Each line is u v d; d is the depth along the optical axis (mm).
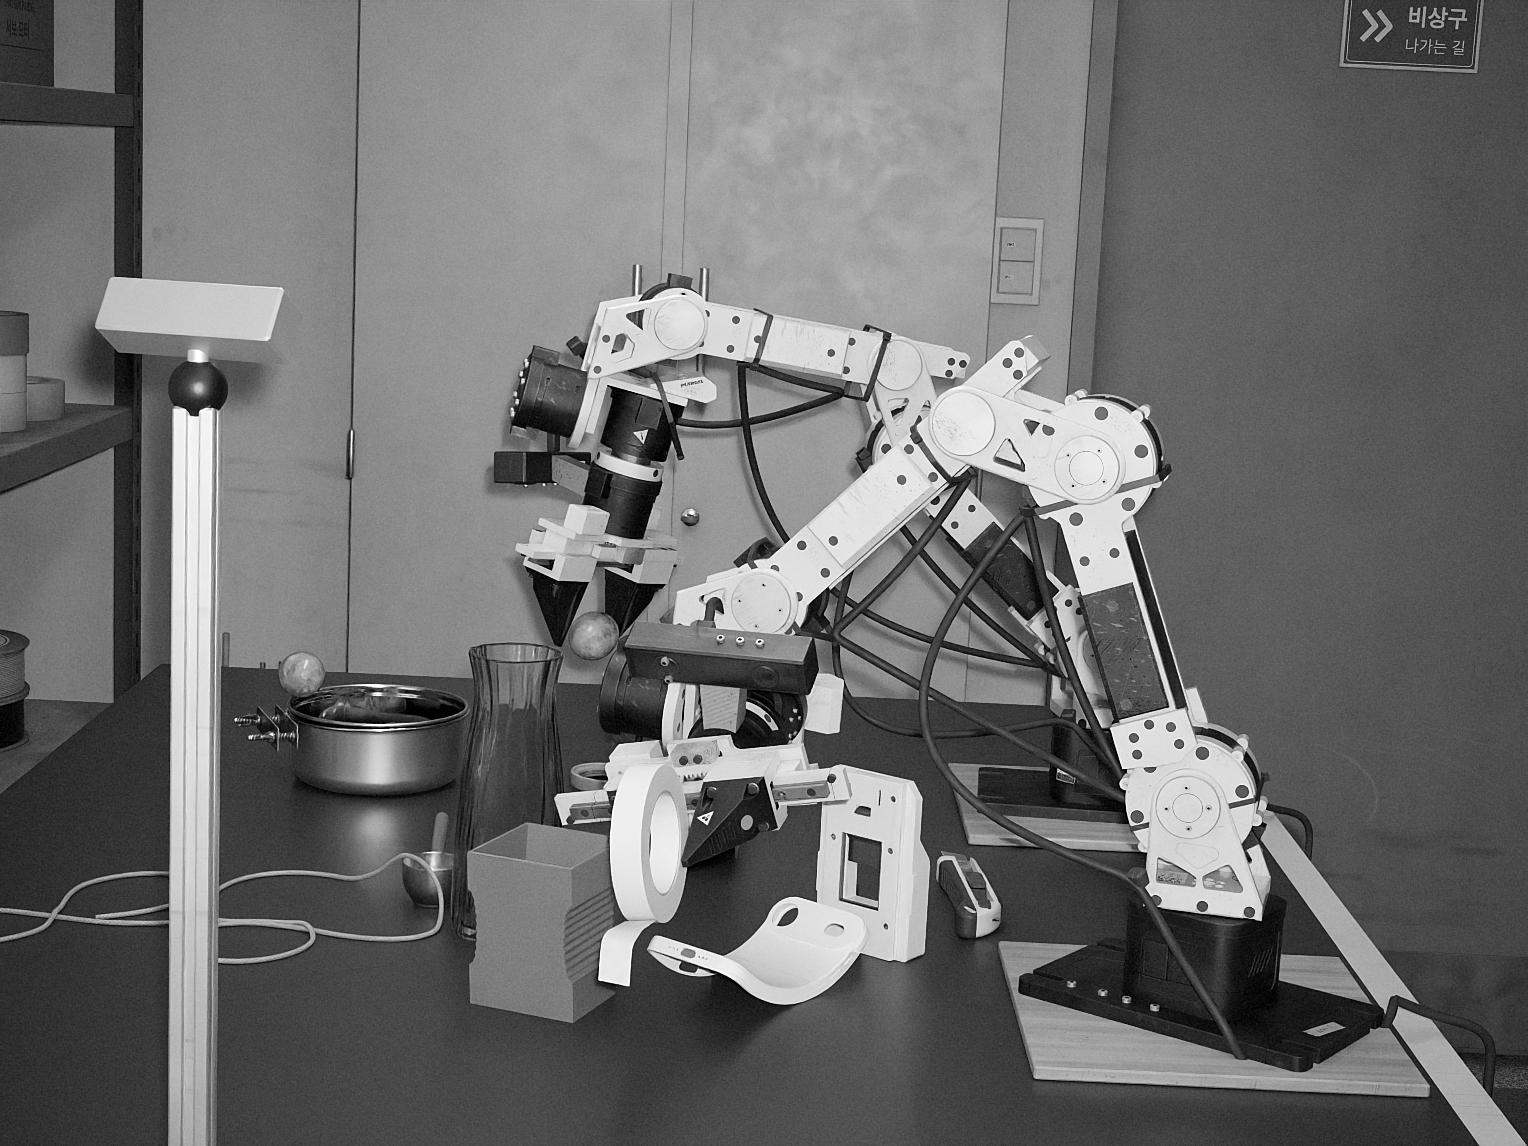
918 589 3076
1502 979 3734
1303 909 1871
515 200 3003
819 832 2021
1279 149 3531
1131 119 3527
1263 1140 1413
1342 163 3532
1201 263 3560
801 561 1605
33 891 1765
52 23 3168
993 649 3547
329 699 2170
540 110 2984
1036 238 3437
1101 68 3397
